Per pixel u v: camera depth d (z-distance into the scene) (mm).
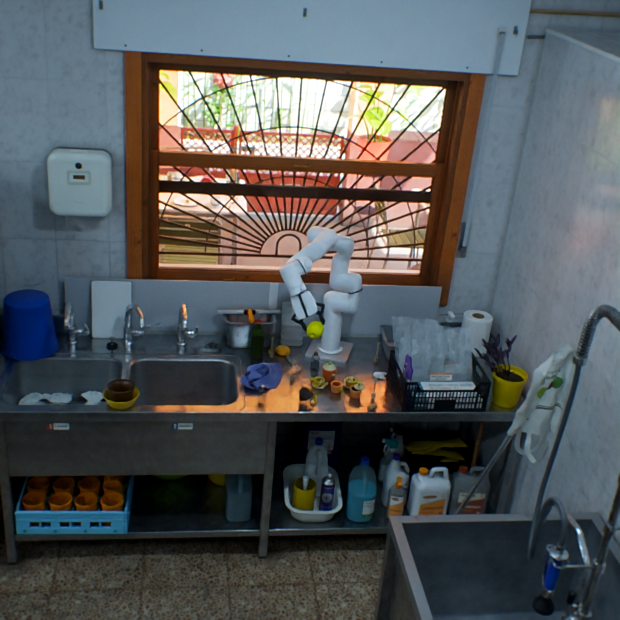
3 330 3986
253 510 4202
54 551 4085
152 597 3876
